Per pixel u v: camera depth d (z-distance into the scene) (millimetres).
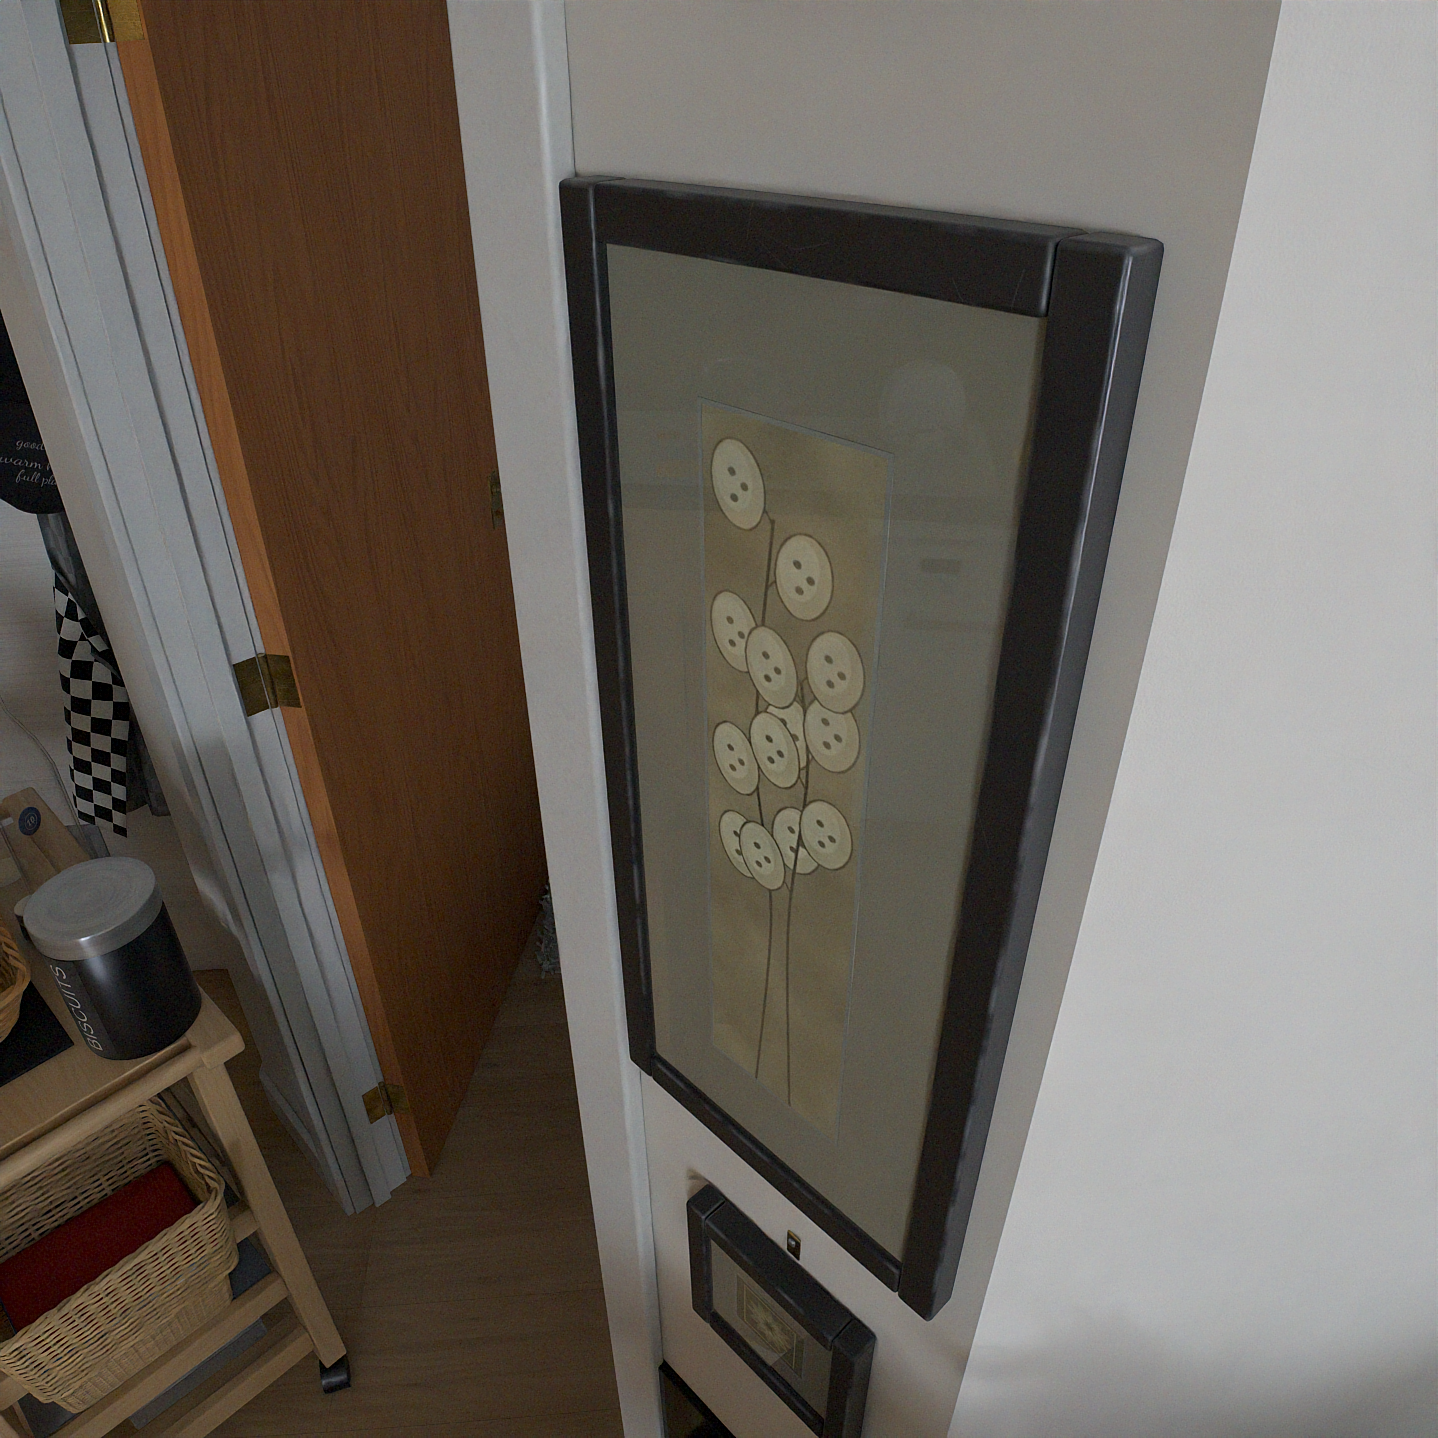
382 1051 1702
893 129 293
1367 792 336
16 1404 1409
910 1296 493
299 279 1250
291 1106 1903
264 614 1277
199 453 1163
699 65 334
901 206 301
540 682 538
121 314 1043
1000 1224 453
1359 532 284
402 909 1692
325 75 1262
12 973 1101
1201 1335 530
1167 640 297
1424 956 384
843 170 310
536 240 405
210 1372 1453
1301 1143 442
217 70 1054
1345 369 259
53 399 1186
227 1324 1377
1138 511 284
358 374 1418
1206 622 295
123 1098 1039
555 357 425
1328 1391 590
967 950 371
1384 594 296
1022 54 258
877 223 285
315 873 1494
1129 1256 477
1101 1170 436
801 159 320
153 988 1053
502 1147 1948
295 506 1286
